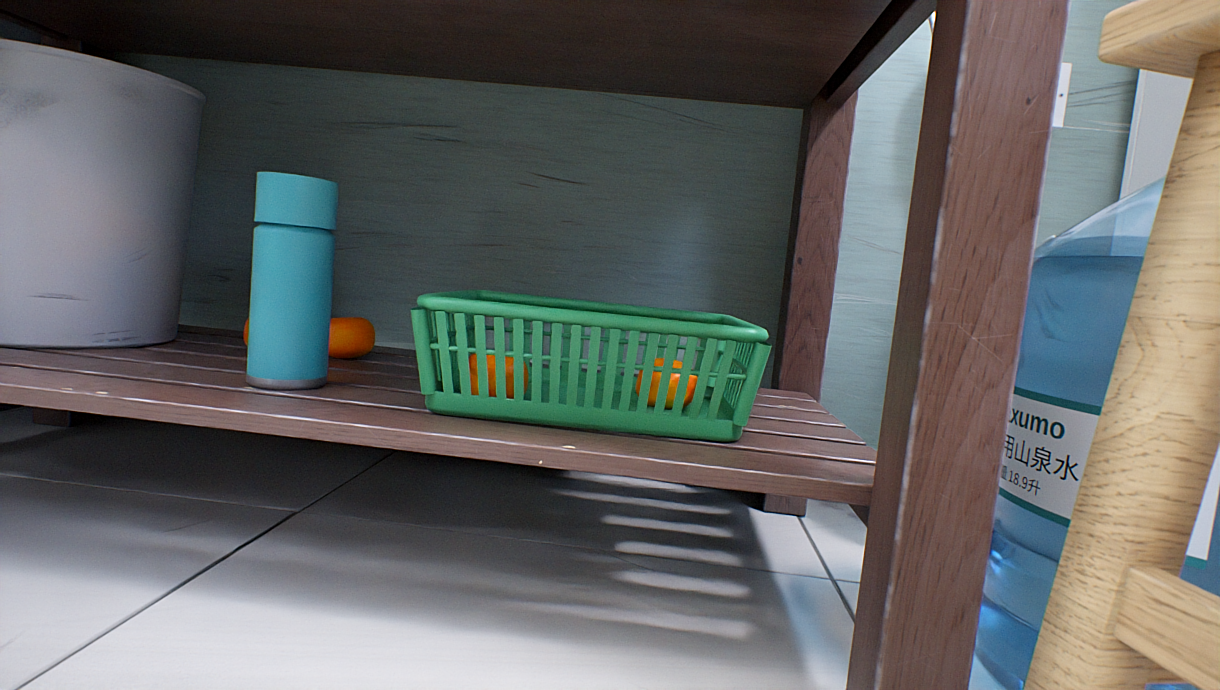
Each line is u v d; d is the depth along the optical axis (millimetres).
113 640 498
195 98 773
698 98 919
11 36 989
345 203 1022
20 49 635
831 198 886
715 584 688
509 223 1007
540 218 1003
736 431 569
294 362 602
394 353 888
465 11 683
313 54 894
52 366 608
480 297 748
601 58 789
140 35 886
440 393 564
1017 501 528
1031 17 399
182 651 493
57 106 654
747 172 976
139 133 706
